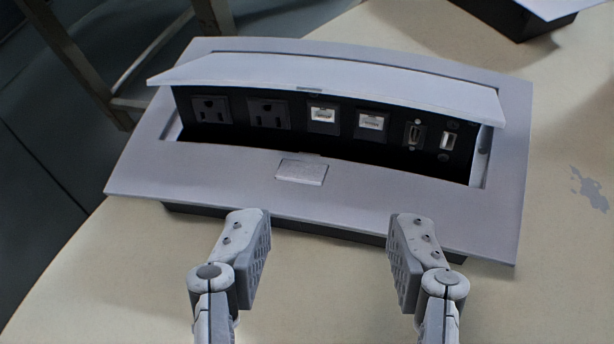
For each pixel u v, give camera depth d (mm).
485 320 302
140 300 300
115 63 1193
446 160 246
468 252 241
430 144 238
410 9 347
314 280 304
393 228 129
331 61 254
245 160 247
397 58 261
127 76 991
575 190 319
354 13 344
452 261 302
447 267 111
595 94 336
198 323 89
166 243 306
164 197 243
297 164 247
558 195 318
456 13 348
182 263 304
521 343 301
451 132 225
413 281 109
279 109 228
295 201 244
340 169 247
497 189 247
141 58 1002
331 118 234
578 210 317
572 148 325
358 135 240
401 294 118
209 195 243
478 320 302
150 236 307
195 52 261
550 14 279
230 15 576
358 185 246
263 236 122
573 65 342
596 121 331
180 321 298
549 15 279
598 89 338
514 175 249
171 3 1246
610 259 311
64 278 301
